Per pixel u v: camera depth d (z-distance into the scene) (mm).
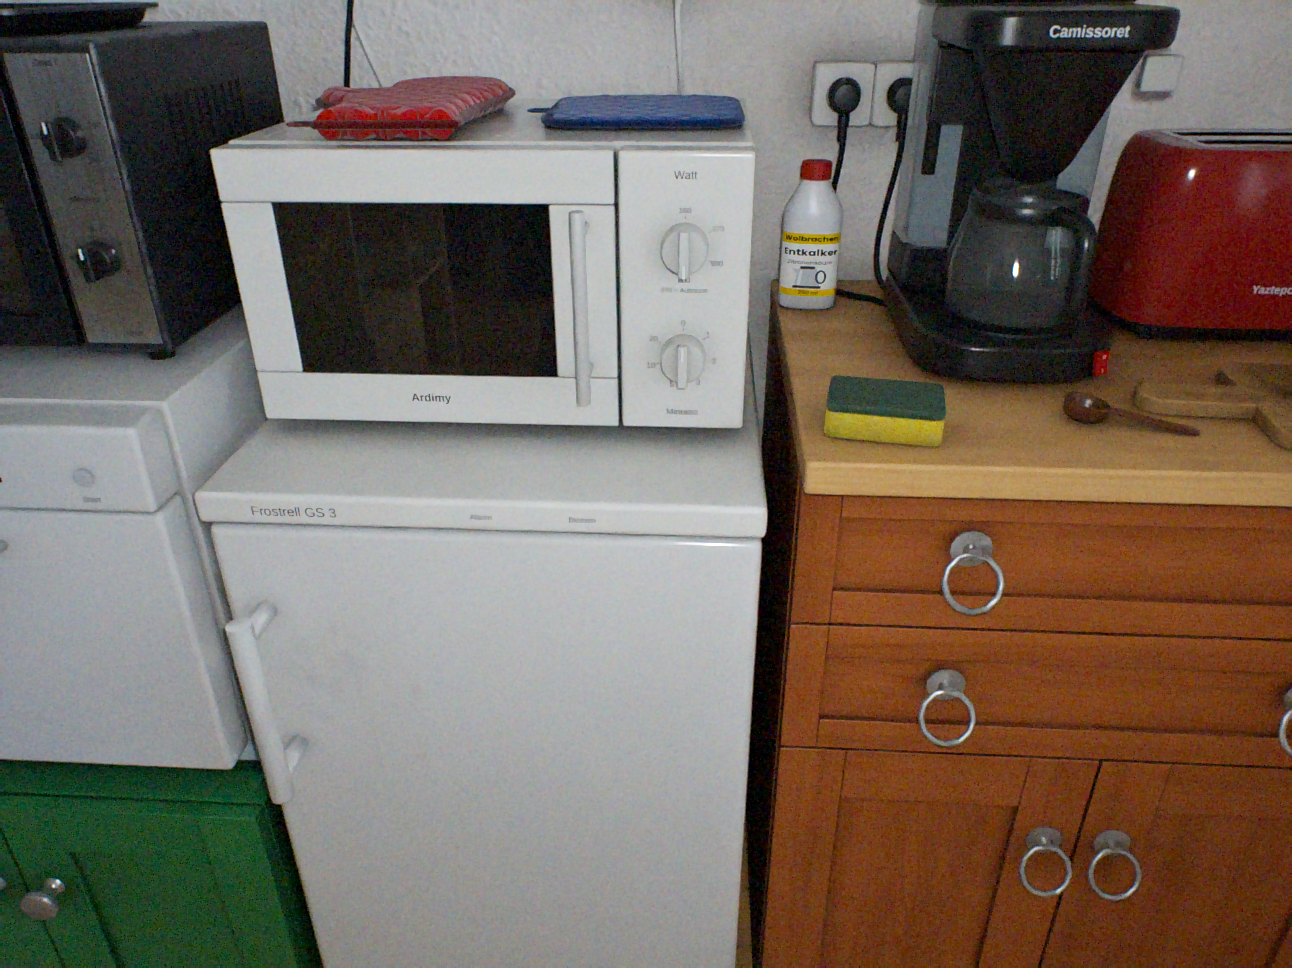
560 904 1016
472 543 805
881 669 887
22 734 950
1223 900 1000
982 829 975
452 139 801
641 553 798
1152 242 955
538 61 1114
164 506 827
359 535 810
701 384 846
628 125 835
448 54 1117
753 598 813
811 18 1073
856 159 1141
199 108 902
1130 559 813
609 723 890
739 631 829
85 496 804
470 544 805
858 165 1144
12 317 858
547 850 978
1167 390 835
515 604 832
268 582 839
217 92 935
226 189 792
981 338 878
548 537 800
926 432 765
